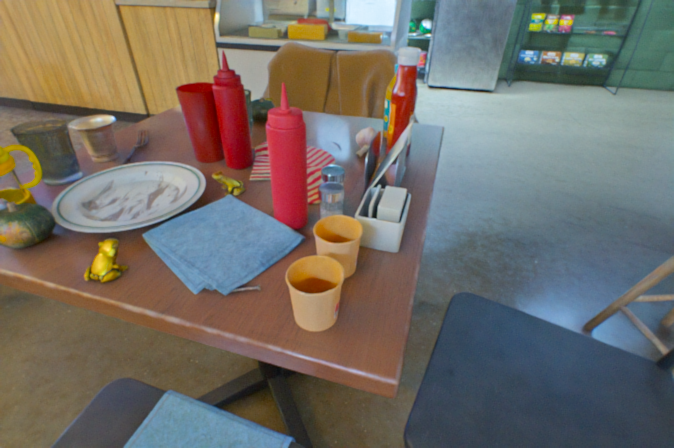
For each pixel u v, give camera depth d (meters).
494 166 2.483
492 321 0.792
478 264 1.639
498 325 0.783
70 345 1.261
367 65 1.261
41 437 1.012
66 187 0.648
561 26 4.050
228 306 0.422
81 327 1.325
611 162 2.559
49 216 0.514
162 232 0.523
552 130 3.077
